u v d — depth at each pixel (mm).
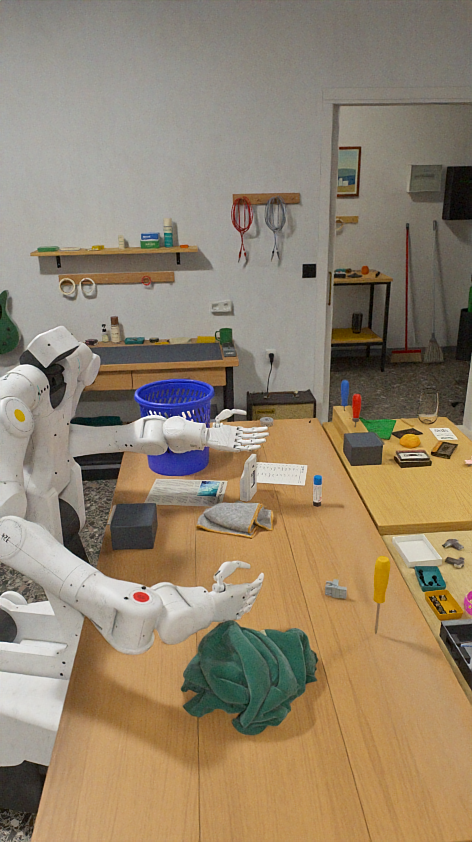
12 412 1277
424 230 5743
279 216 3667
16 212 3552
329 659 1241
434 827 918
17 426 1272
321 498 1861
